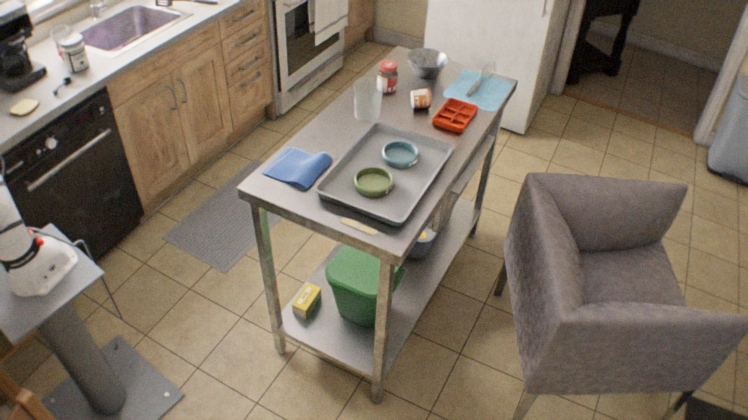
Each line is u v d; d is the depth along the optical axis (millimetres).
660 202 1989
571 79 3946
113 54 2219
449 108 1955
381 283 1579
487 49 3159
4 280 1475
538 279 1747
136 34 2719
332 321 2124
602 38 4690
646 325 1526
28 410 1083
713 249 2764
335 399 2088
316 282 2264
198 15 2524
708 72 4378
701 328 1531
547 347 1614
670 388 1777
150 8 2616
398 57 2263
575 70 3901
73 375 1746
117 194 2419
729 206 3040
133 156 2449
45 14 2300
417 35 4141
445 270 2340
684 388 1782
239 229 2741
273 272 1886
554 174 2008
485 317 2407
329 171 1636
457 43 3231
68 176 2116
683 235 2838
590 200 1966
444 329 2353
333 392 2111
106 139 2244
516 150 3335
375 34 4299
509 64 3149
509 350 2281
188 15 2515
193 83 2652
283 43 3133
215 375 2135
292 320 2118
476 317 2406
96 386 1819
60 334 1588
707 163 3324
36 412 1103
